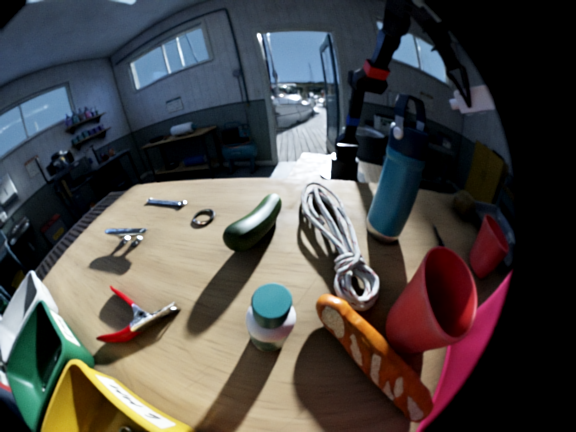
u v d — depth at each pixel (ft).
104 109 7.278
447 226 0.499
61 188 4.689
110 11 2.005
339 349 0.394
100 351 0.494
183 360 0.486
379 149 3.719
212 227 1.090
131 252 1.042
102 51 4.871
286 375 0.383
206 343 0.539
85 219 2.765
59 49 2.251
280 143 11.494
